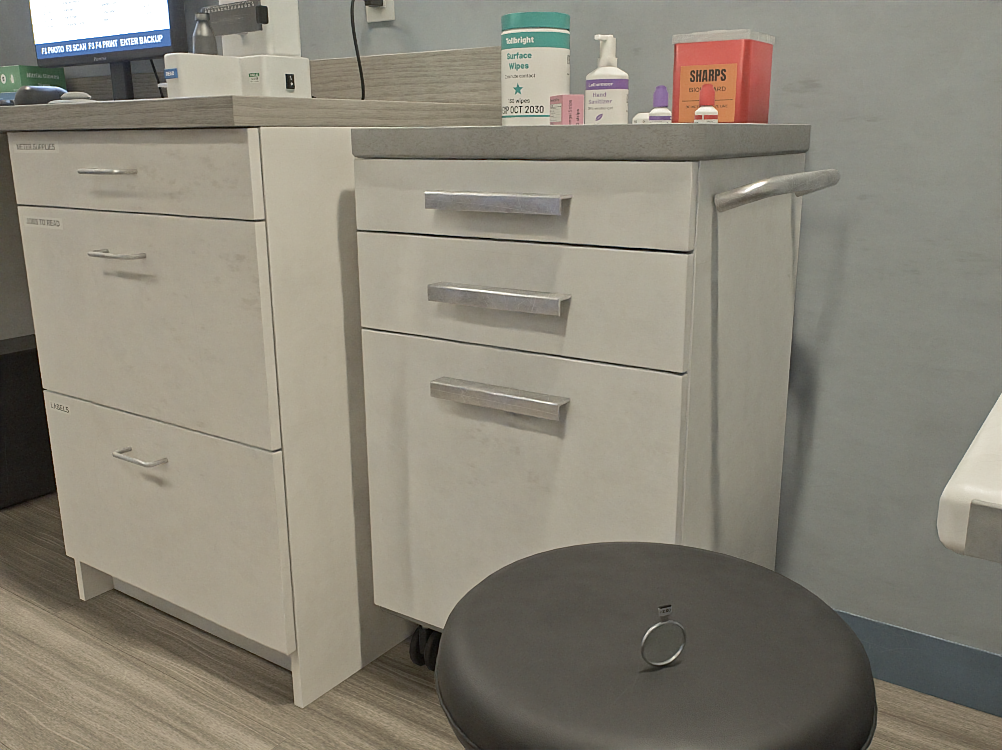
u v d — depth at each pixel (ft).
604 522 3.777
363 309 4.286
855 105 4.258
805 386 4.679
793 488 4.833
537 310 3.622
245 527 4.413
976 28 3.915
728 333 3.779
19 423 7.023
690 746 1.964
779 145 3.916
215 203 4.031
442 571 4.363
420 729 4.403
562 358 3.724
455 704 2.233
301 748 4.274
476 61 5.333
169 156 4.147
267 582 4.404
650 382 3.518
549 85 4.599
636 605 2.502
